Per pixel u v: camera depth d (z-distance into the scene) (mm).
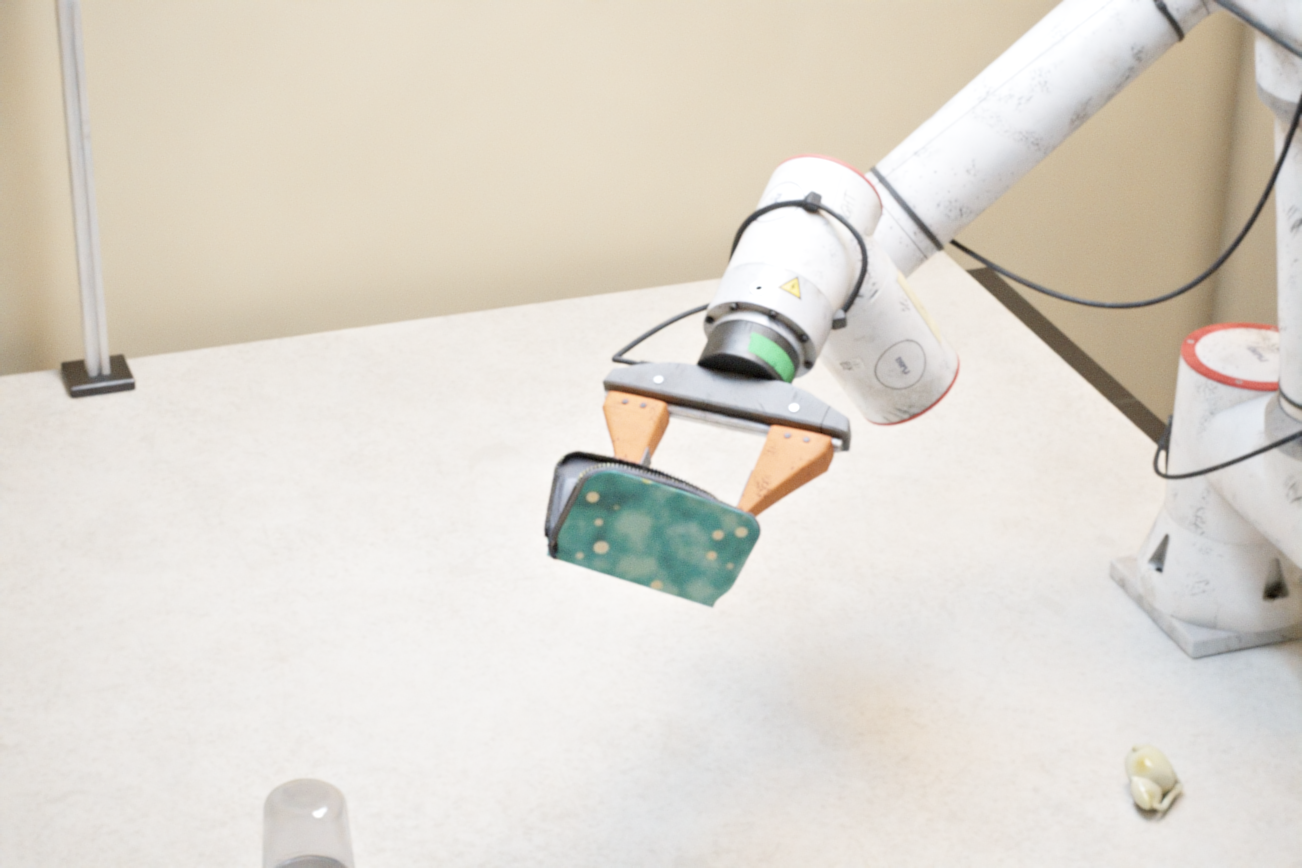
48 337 2729
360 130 2747
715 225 2934
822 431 1808
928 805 2076
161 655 2242
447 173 2800
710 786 2094
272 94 2698
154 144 2678
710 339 1851
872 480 2515
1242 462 2163
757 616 2308
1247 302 3138
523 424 2601
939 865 2011
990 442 2582
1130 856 2023
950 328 2794
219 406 2624
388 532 2421
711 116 2875
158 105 2662
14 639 2260
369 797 2075
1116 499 2490
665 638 2276
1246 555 2246
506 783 2093
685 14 2813
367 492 2483
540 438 2577
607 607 2317
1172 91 3059
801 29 2866
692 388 1836
